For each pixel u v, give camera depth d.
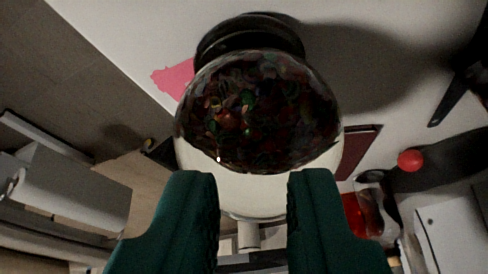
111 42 0.130
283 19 0.127
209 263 0.064
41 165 0.875
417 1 0.120
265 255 0.879
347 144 0.217
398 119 0.206
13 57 0.954
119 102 1.244
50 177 0.895
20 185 0.791
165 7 0.117
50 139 1.378
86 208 1.003
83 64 1.033
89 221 1.033
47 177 0.884
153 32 0.128
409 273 0.722
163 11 0.119
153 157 1.466
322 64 0.153
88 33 0.124
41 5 0.797
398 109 0.194
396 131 0.221
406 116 0.203
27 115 1.260
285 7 0.121
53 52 0.965
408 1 0.120
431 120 0.205
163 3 0.115
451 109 0.191
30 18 0.829
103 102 1.235
